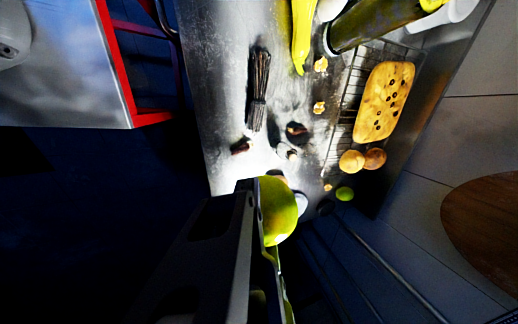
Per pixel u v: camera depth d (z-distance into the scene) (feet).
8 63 0.743
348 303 2.426
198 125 0.862
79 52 0.824
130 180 3.438
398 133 1.391
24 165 2.692
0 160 2.558
